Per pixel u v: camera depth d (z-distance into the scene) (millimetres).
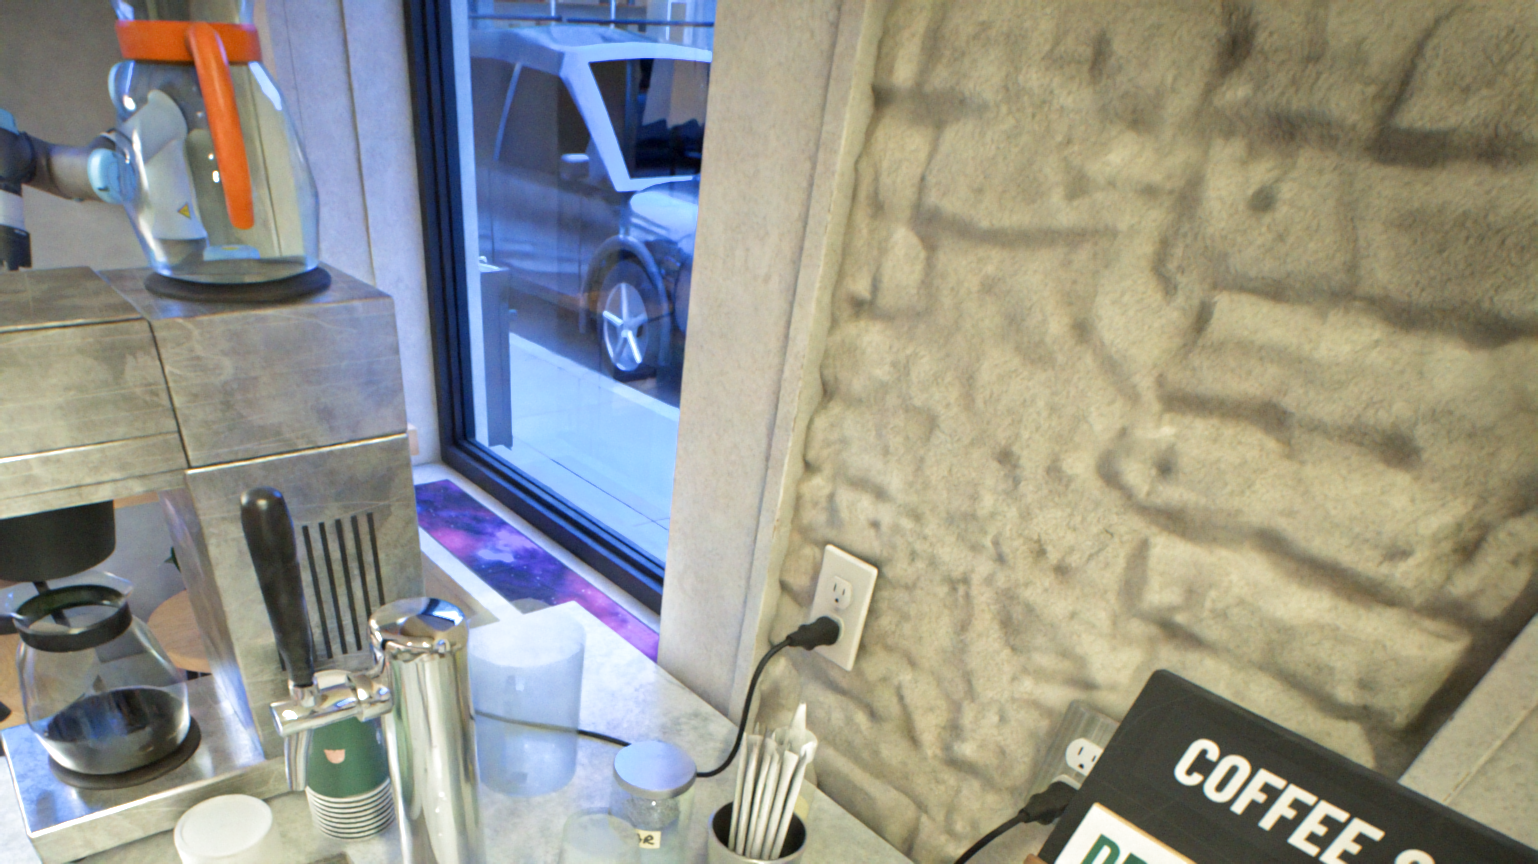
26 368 648
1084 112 601
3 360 638
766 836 781
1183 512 633
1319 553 572
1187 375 603
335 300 731
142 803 904
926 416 779
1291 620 597
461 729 706
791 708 1077
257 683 893
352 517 843
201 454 742
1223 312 574
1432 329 502
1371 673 570
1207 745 471
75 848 893
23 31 1830
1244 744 457
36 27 1837
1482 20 442
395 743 706
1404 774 560
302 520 820
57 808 889
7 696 1433
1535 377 471
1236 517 604
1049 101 614
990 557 776
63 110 1929
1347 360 531
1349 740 598
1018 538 743
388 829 967
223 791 946
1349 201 506
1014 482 732
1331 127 504
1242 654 635
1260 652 626
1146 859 504
